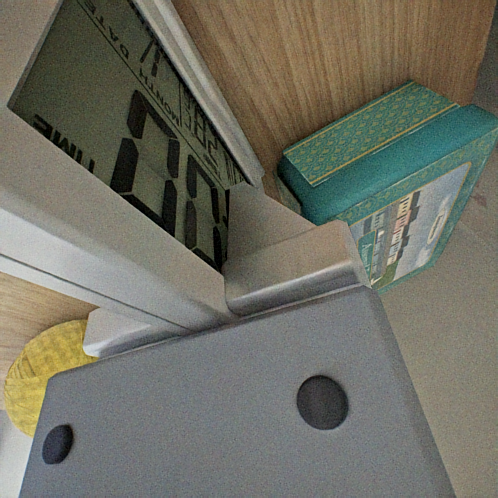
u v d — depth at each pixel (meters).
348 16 0.118
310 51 0.123
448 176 0.136
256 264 0.059
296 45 0.119
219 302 0.056
